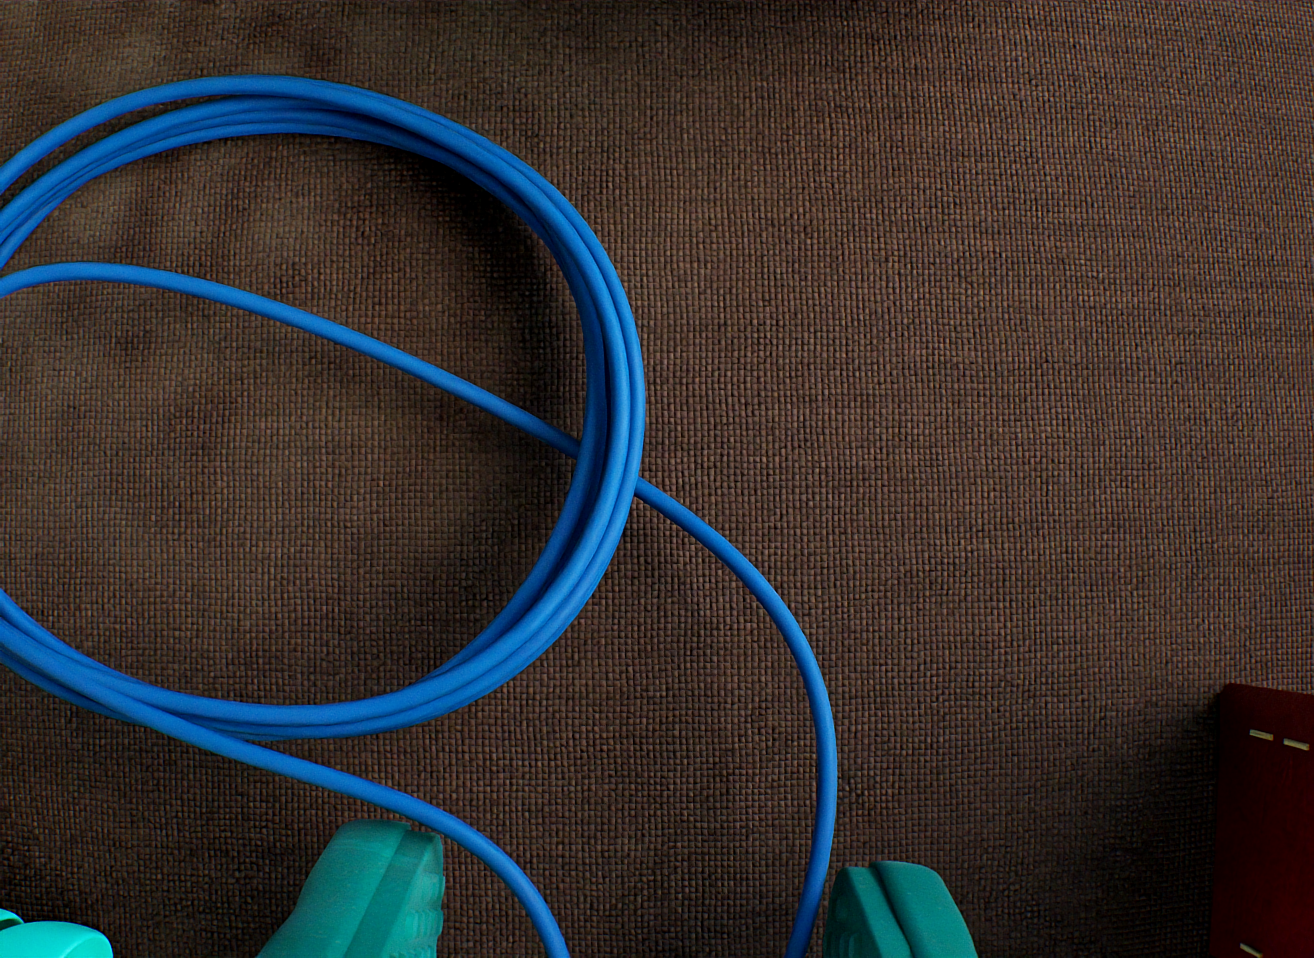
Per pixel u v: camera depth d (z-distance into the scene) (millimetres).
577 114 146
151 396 141
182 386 141
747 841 137
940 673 140
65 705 137
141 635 138
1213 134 148
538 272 143
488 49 146
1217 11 149
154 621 138
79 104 144
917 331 144
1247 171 147
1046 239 145
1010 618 141
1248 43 149
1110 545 142
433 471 141
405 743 138
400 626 139
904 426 143
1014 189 146
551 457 141
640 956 136
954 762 139
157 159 144
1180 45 149
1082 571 141
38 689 137
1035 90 147
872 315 144
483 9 147
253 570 139
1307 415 144
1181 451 143
